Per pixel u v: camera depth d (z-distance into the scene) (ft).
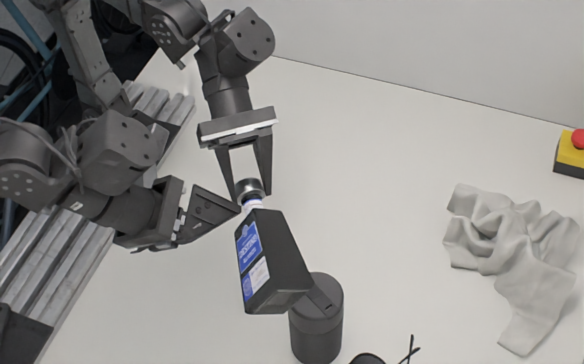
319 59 4.815
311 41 4.716
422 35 4.337
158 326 3.625
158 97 4.527
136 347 3.551
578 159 4.036
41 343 3.407
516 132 4.416
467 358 3.453
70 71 7.449
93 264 3.817
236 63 2.755
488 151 4.321
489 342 3.504
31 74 7.086
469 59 4.341
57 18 3.329
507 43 4.141
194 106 4.575
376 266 3.819
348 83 4.745
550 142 4.354
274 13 4.644
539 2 3.845
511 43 4.129
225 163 2.906
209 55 2.827
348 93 4.683
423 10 4.190
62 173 2.238
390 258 3.849
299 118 4.549
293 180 4.222
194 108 4.573
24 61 6.903
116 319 3.657
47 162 2.270
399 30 4.374
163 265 3.865
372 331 3.571
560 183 4.142
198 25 2.893
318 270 3.816
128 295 3.749
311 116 4.557
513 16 3.982
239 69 2.794
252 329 3.601
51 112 8.504
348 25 4.494
